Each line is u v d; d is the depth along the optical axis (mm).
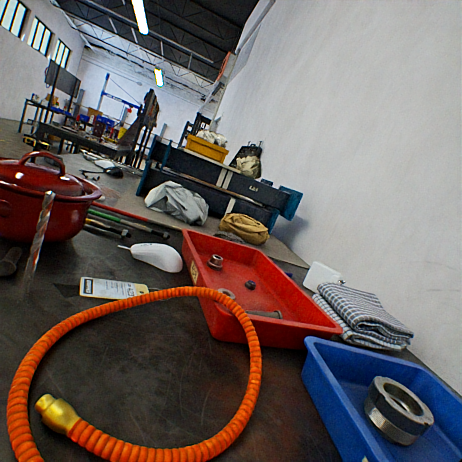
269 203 1266
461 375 549
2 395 201
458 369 558
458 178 687
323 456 260
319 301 613
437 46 878
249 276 666
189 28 7393
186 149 1079
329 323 457
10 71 8282
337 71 1476
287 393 327
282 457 243
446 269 646
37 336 267
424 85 883
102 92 10048
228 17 6153
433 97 835
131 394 247
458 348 571
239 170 1276
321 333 424
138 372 274
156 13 7270
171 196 910
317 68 1739
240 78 4592
